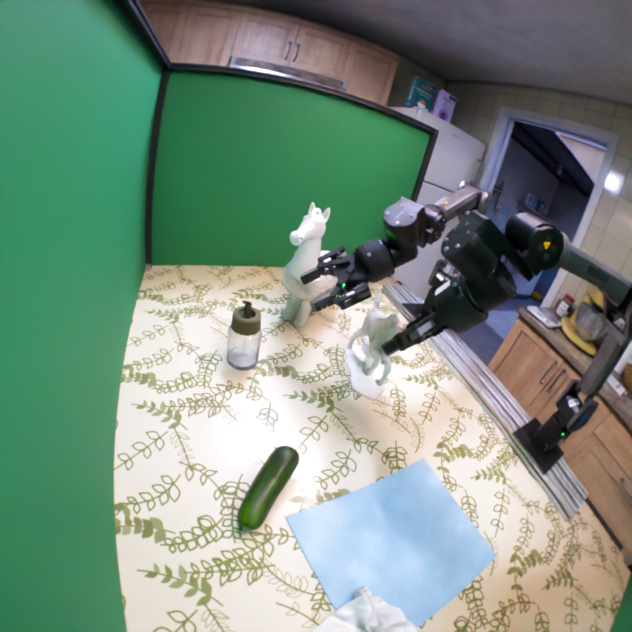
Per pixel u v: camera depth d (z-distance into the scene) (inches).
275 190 34.14
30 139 4.76
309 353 27.53
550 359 43.79
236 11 42.24
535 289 196.71
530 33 28.98
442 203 22.56
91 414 11.67
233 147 29.08
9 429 4.54
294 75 53.68
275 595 10.35
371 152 34.89
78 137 8.07
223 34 45.75
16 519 3.62
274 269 40.03
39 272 7.01
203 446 17.13
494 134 67.98
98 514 9.12
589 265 11.20
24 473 4.69
